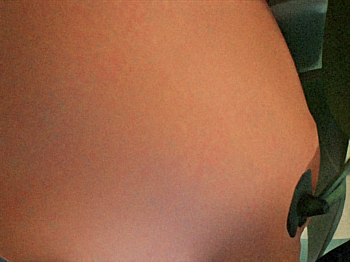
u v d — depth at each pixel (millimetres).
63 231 95
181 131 100
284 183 110
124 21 98
